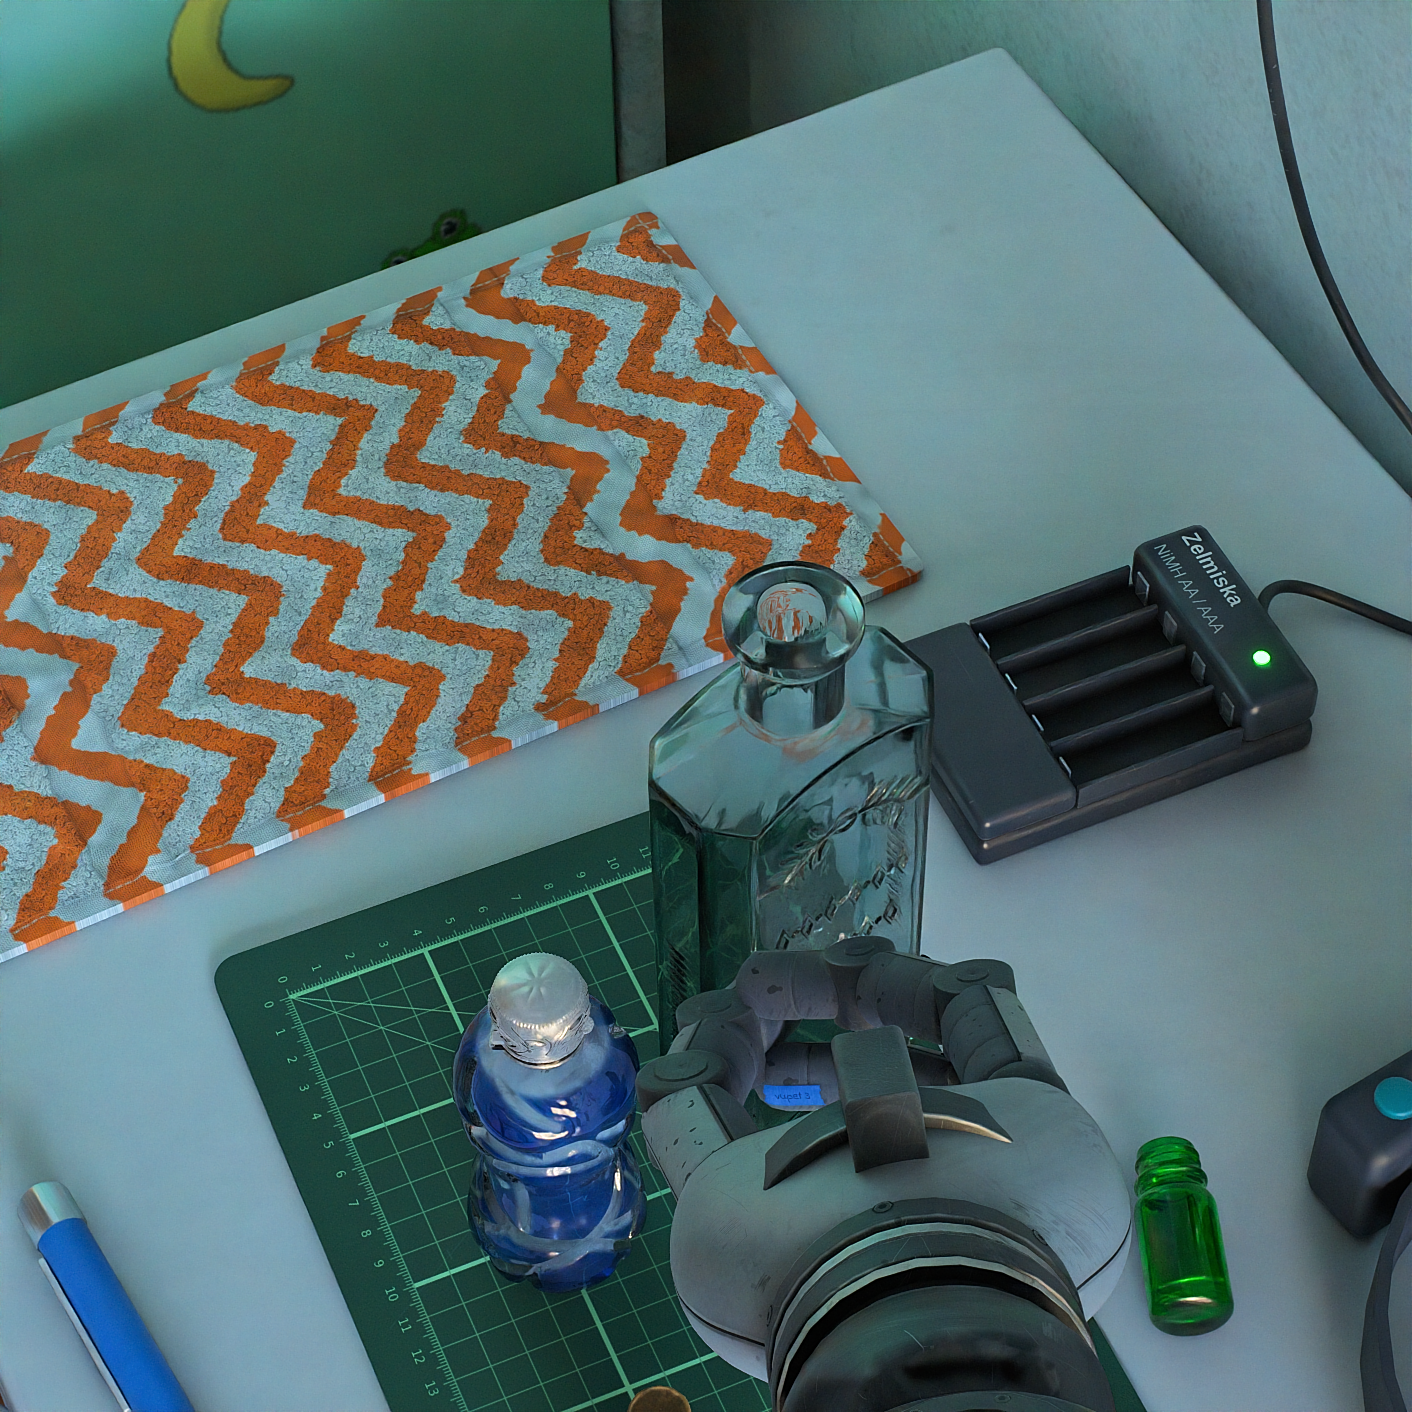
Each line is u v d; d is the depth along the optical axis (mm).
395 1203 921
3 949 974
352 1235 915
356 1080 946
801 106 1500
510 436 1098
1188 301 1138
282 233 1395
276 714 1027
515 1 1391
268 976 968
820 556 1064
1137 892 986
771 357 1125
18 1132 940
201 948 978
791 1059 781
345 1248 912
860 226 1163
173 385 1115
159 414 1106
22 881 989
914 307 1138
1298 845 996
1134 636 1031
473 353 1122
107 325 1369
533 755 1021
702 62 1588
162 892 989
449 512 1078
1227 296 1141
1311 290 1159
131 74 1292
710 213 1169
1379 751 1017
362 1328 897
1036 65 1281
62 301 1346
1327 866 991
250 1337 899
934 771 1001
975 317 1135
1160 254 1153
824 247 1157
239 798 1007
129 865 992
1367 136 1090
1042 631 1033
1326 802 1006
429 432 1100
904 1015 753
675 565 1062
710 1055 753
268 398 1110
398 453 1094
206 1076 951
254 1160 933
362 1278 906
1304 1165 928
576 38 1426
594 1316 898
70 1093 948
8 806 1006
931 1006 747
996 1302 593
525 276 1145
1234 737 997
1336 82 1094
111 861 993
